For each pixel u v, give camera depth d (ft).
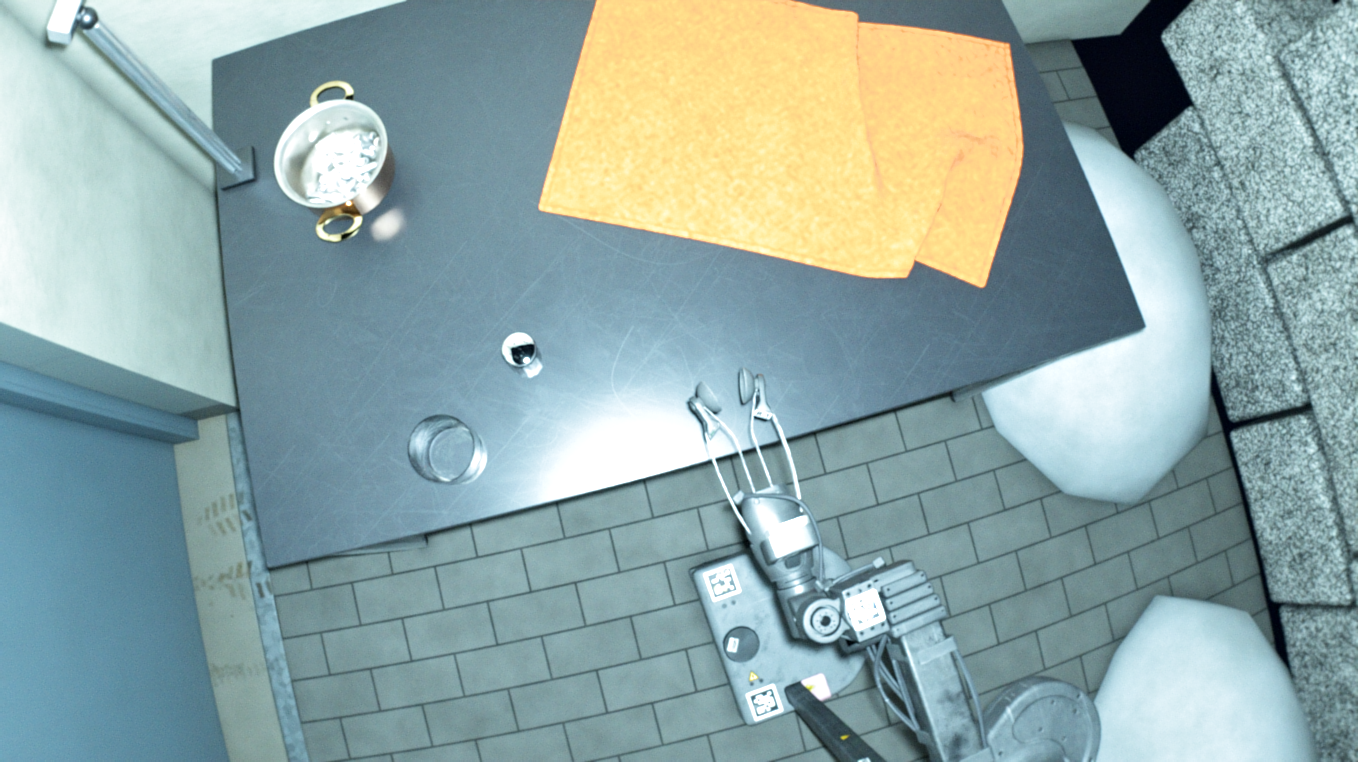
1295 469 5.116
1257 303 5.340
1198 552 5.655
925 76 3.896
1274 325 5.199
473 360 3.476
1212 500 5.766
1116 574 5.608
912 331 3.563
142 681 4.350
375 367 3.456
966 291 3.619
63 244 3.750
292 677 5.270
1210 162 5.537
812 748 5.262
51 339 3.504
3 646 3.203
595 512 5.661
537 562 5.558
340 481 3.323
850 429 5.859
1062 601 5.553
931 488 5.760
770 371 3.499
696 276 3.600
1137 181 5.383
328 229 3.614
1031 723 2.264
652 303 3.563
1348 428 4.597
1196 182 5.755
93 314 3.950
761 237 3.643
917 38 3.956
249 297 3.520
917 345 3.547
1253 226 5.220
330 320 3.504
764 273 3.613
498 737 5.228
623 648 5.421
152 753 4.173
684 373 3.487
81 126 4.074
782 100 3.829
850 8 4.003
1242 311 5.529
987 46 3.963
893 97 3.856
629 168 3.713
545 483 3.351
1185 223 6.011
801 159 3.750
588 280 3.582
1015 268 3.657
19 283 3.302
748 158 3.743
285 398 3.407
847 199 3.703
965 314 3.591
